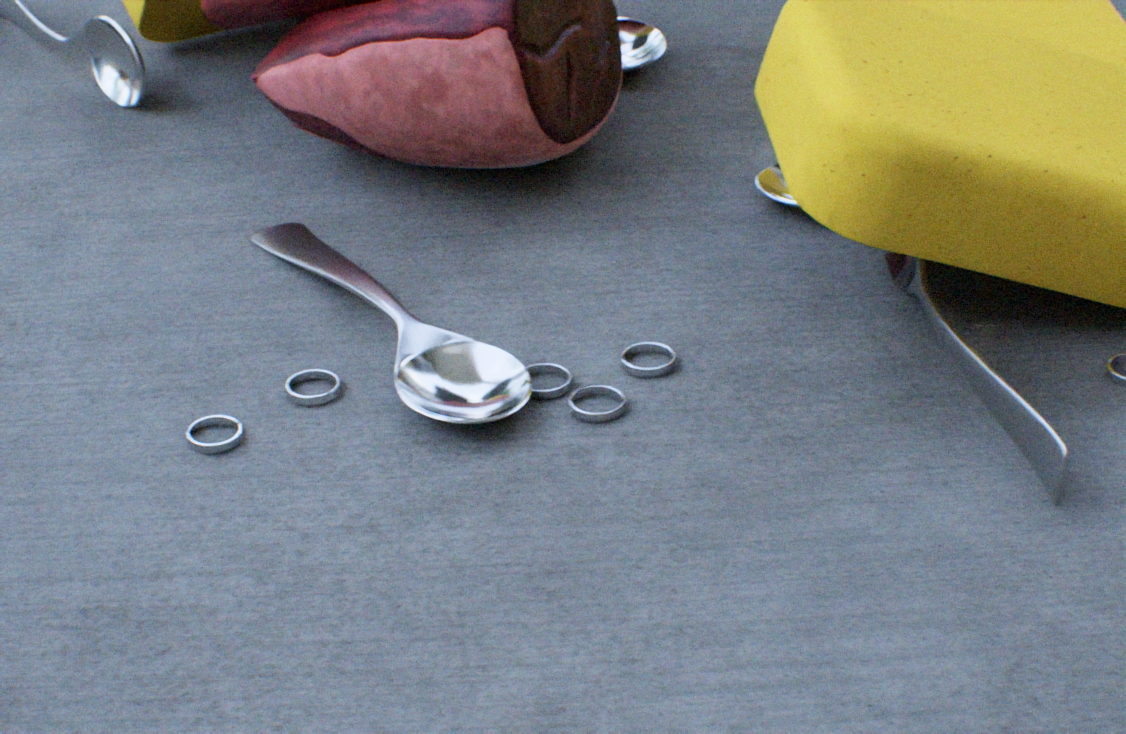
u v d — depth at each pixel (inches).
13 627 25.68
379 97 33.41
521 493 28.00
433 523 27.46
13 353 31.42
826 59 30.02
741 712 24.11
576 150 36.91
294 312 32.27
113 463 28.80
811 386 30.11
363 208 35.20
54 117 38.83
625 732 23.87
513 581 26.36
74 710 24.31
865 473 28.21
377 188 35.83
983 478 28.03
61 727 24.04
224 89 39.64
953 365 30.51
